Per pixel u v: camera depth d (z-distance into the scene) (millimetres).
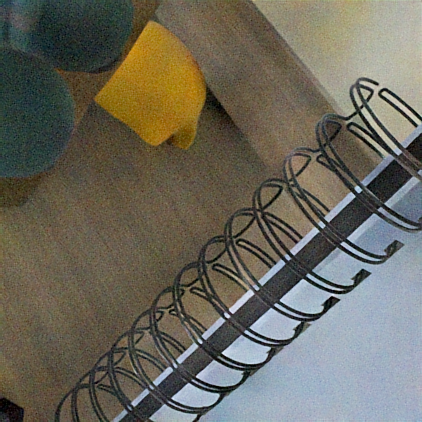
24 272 272
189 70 416
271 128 487
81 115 269
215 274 357
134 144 395
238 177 451
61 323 266
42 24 75
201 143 451
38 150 67
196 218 383
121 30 78
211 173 431
